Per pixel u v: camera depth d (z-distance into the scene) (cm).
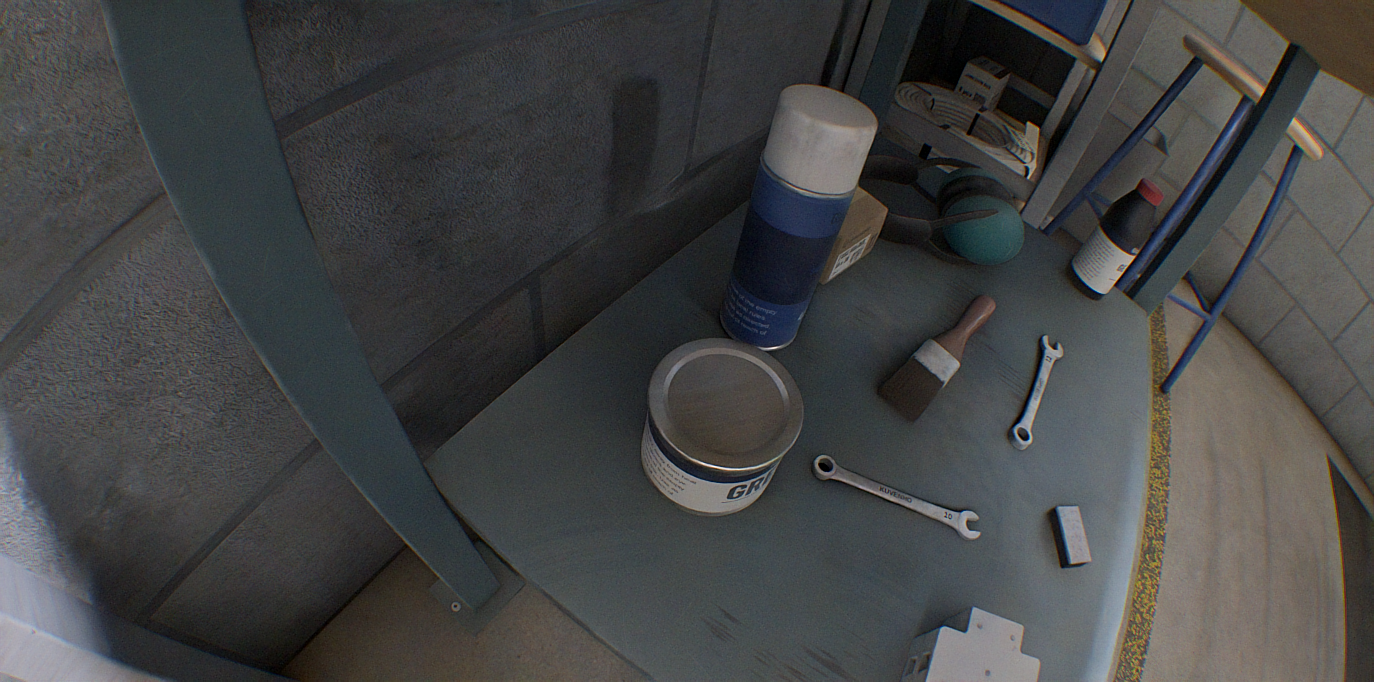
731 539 33.9
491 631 48.9
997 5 60.4
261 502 31.4
